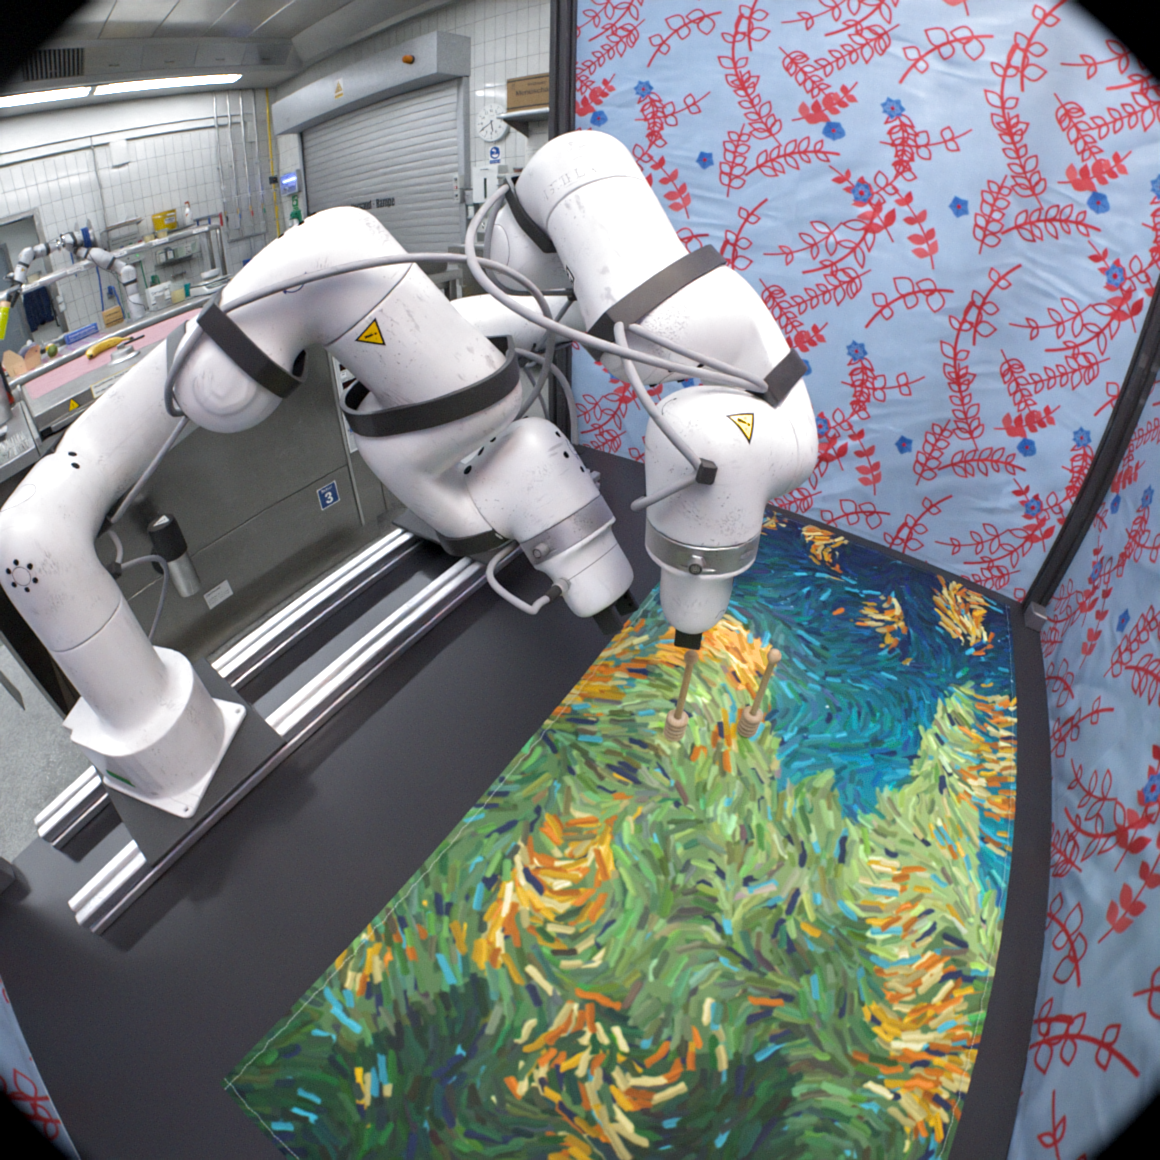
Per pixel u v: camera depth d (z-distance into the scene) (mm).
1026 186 376
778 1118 238
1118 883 248
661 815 438
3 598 983
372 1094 248
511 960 340
